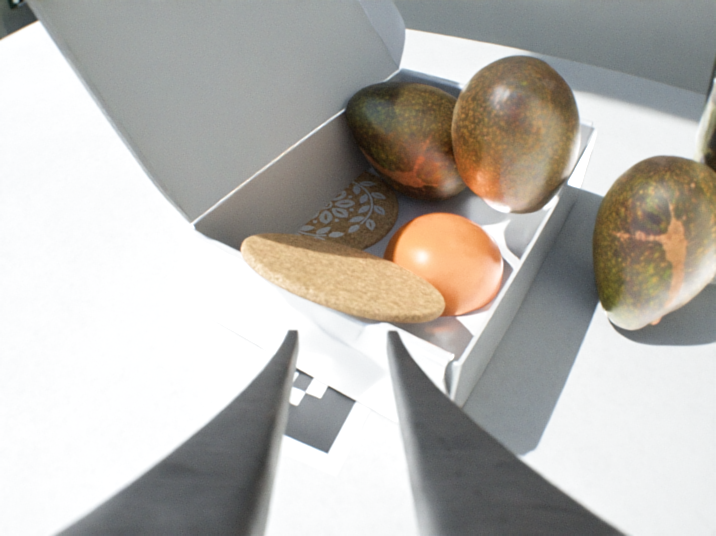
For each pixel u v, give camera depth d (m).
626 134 0.431
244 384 0.263
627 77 0.516
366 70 0.347
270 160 0.287
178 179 0.249
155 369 0.270
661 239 0.240
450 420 0.111
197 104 0.260
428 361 0.197
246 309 0.255
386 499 0.220
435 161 0.314
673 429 0.236
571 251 0.327
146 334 0.286
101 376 0.266
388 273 0.264
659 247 0.240
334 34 0.331
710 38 0.549
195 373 0.268
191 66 0.260
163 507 0.079
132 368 0.270
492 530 0.076
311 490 0.223
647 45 0.593
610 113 0.457
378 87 0.311
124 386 0.262
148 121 0.242
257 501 0.086
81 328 0.290
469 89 0.266
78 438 0.240
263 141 0.285
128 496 0.081
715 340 0.273
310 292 0.202
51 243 0.344
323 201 0.351
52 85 0.539
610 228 0.260
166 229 0.350
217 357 0.275
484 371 0.266
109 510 0.077
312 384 0.262
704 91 0.595
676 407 0.245
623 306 0.260
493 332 0.238
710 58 0.564
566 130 0.250
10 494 0.217
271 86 0.293
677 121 0.451
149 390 0.261
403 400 0.124
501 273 0.297
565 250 0.328
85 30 0.223
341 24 0.337
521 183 0.267
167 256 0.331
